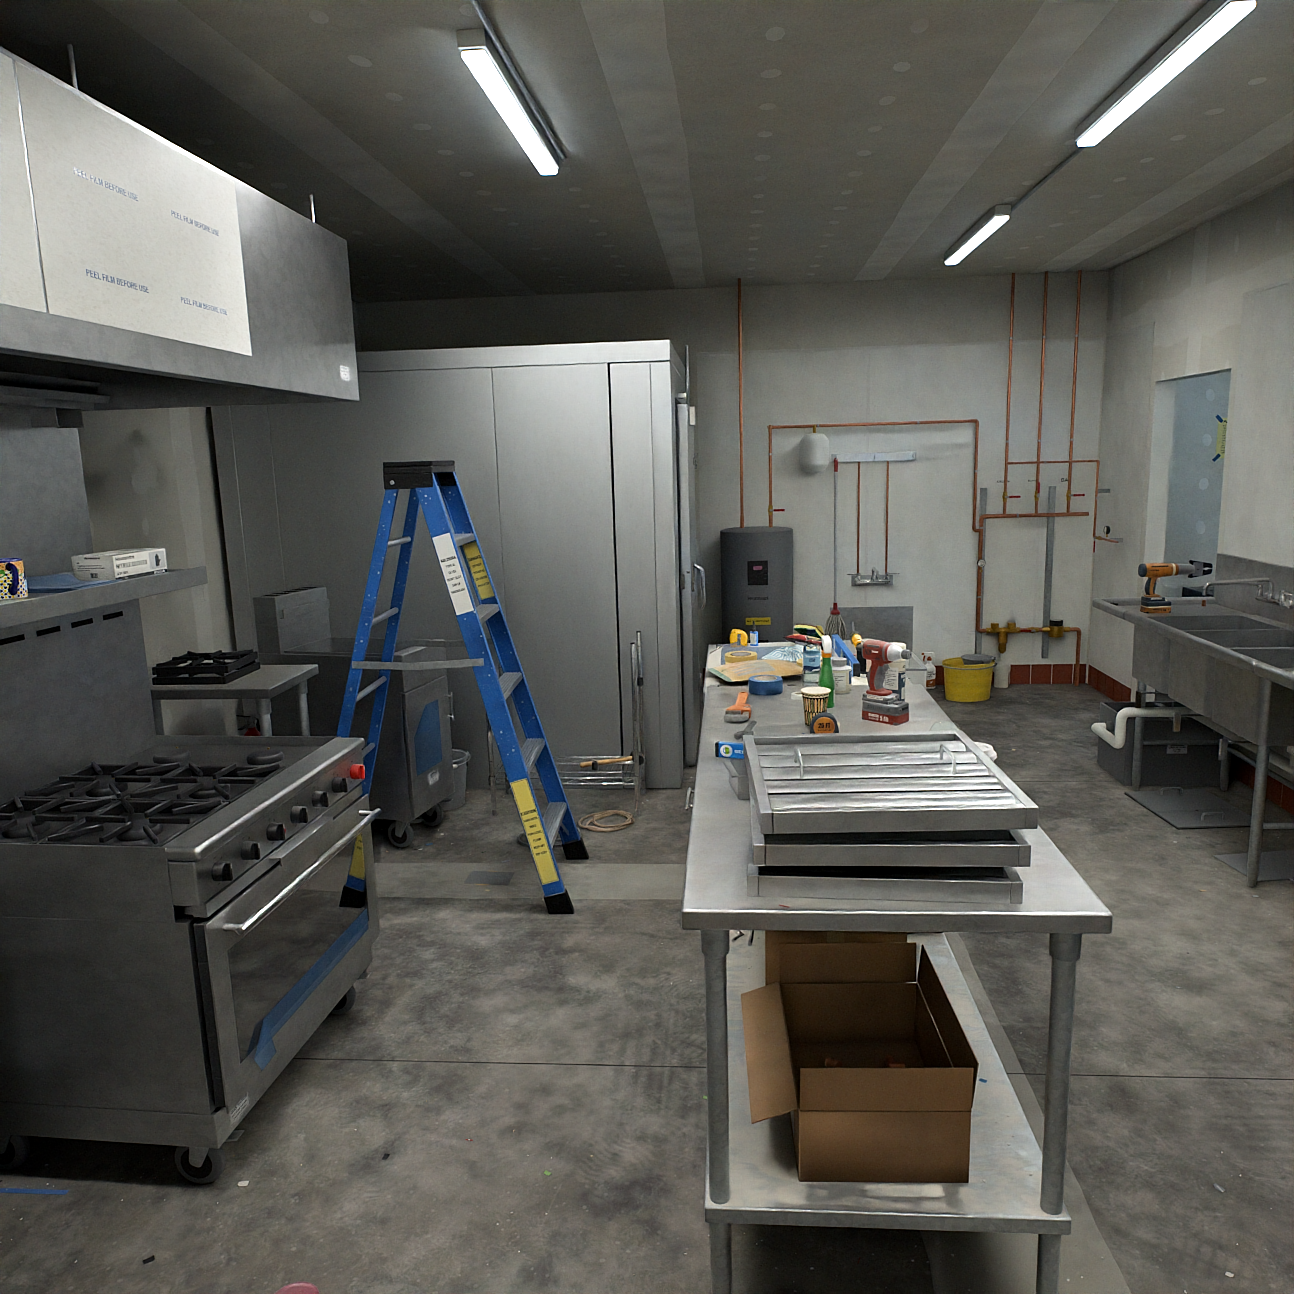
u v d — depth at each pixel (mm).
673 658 5223
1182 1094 2718
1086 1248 2205
